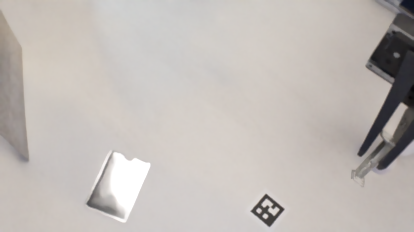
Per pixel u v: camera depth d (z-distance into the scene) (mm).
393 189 475
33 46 587
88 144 499
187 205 461
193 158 494
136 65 570
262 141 509
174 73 564
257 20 626
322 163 494
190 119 524
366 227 448
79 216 447
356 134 518
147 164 487
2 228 431
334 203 465
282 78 565
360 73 576
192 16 626
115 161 486
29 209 447
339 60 588
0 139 497
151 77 559
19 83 526
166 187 472
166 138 508
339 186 477
